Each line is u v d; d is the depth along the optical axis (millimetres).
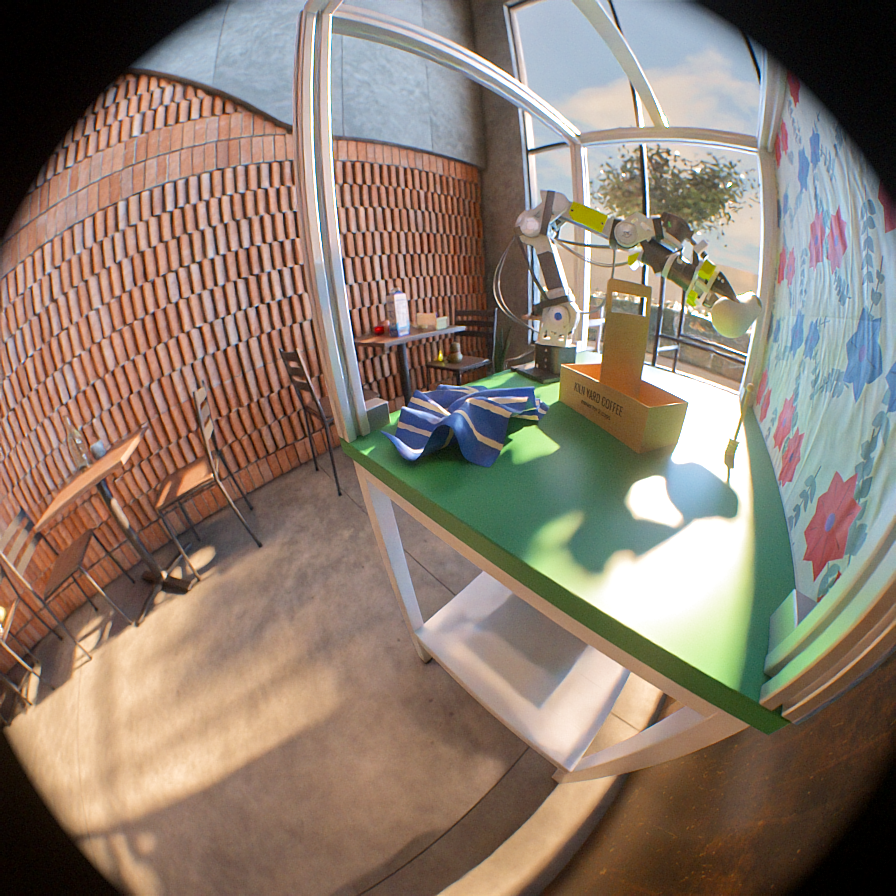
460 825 450
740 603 152
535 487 295
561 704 528
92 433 768
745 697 99
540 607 245
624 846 240
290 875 266
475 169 1836
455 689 776
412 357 2311
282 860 298
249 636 896
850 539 79
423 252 1947
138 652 706
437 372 2551
